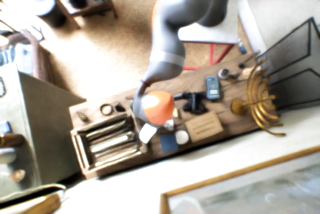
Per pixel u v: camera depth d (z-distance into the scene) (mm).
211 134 971
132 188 627
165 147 758
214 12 1073
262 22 1704
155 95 676
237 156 633
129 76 1914
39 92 1077
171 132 1040
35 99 1020
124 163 1023
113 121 1039
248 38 1947
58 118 1199
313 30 1258
